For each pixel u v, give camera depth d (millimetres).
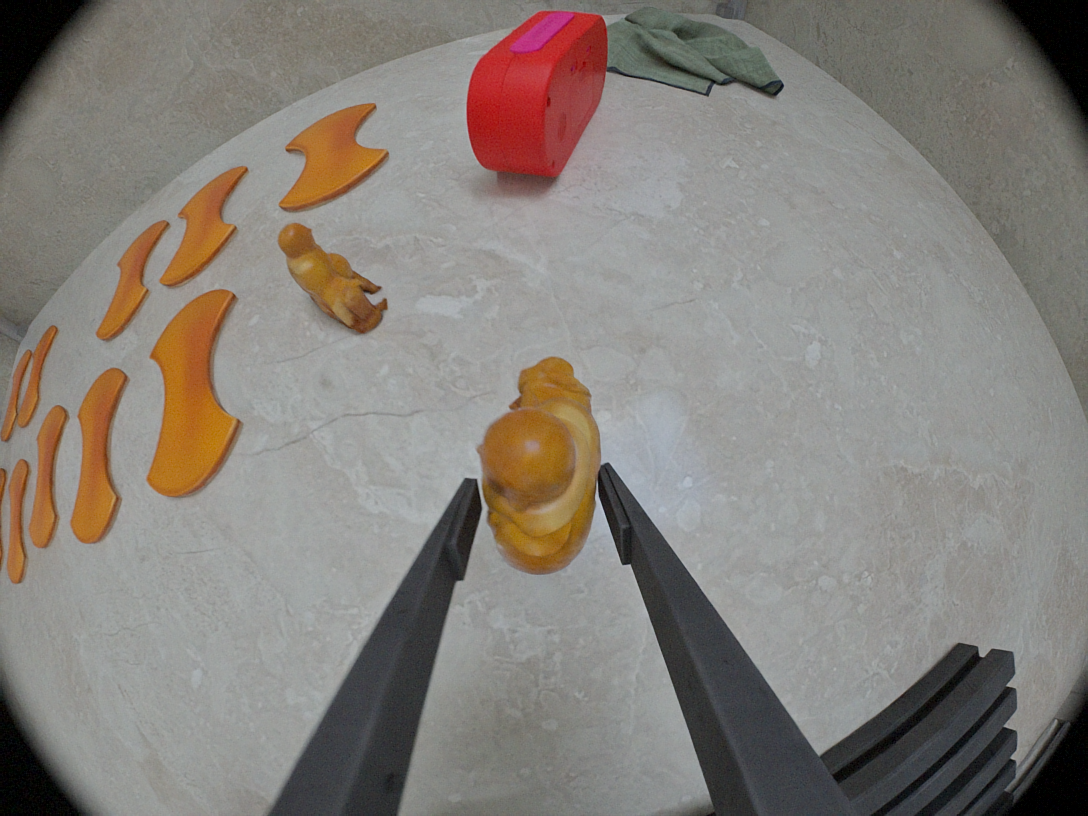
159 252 256
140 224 290
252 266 223
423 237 212
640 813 110
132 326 227
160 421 190
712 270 190
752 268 190
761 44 304
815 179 214
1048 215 125
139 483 176
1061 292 137
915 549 134
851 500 146
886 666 117
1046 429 138
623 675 133
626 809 111
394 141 254
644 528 67
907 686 111
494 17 313
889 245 192
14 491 177
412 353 187
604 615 142
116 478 179
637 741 123
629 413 169
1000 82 106
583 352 180
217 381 194
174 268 226
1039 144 103
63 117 142
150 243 252
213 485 172
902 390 160
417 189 228
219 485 172
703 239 198
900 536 137
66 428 202
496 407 174
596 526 154
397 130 260
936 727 76
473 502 92
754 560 144
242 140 307
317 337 196
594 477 81
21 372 242
